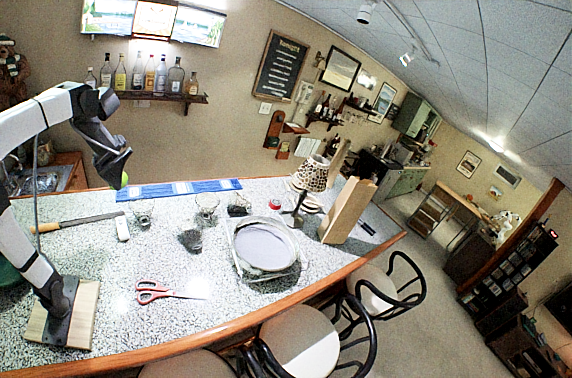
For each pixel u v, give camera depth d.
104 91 0.328
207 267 0.608
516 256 1.594
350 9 1.025
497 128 1.695
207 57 1.332
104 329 0.328
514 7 0.257
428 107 3.148
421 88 2.478
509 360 1.261
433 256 2.959
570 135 0.511
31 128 0.171
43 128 0.197
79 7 0.594
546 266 1.311
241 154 2.112
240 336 1.286
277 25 1.425
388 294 1.044
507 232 3.620
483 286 2.032
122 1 0.702
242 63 1.510
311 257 0.794
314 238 0.893
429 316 1.880
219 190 0.933
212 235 0.720
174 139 1.602
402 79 2.607
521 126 1.057
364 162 3.299
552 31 0.213
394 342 1.534
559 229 1.208
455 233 4.083
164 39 1.014
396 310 1.870
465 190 4.601
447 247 3.326
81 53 0.784
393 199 4.315
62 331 0.247
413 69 1.758
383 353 1.421
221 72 1.469
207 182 0.950
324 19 1.446
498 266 1.752
